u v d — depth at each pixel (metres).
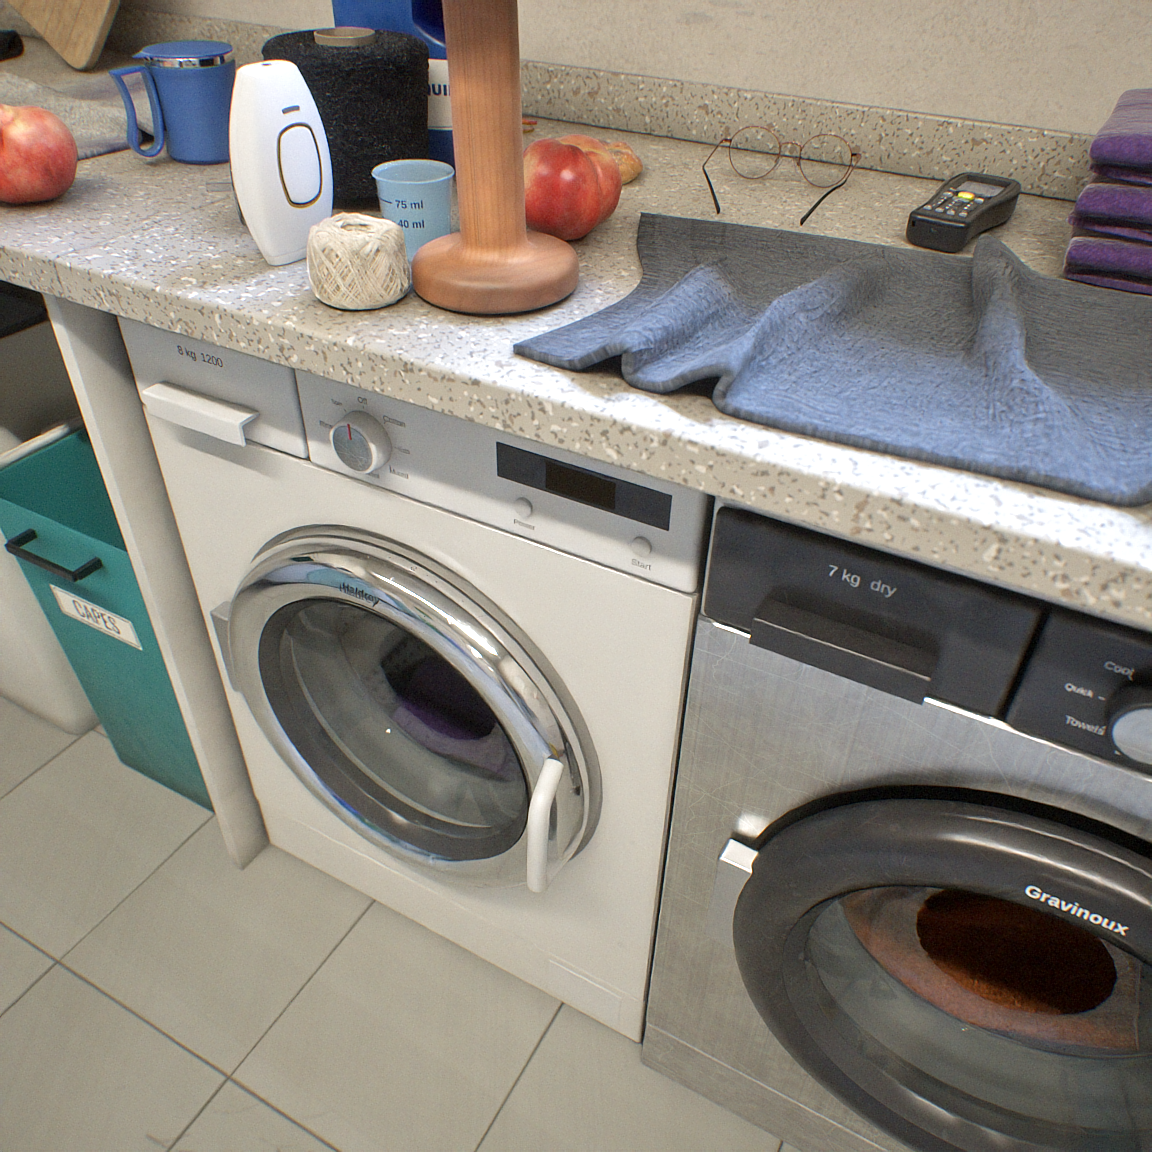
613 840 0.964
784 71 1.030
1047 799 0.652
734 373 0.577
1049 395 0.567
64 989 1.231
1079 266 0.763
